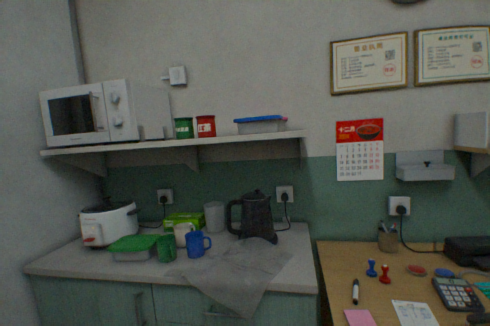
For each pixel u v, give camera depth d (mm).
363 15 1088
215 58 1259
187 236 1028
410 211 1168
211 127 984
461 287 789
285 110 1222
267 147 1269
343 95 1155
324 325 1137
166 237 1033
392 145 1142
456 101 1060
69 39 1341
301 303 801
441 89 1066
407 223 1179
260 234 1016
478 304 708
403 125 1120
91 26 1381
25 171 1091
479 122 915
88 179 1427
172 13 1272
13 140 1047
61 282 1017
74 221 1325
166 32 1294
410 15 1049
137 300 944
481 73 1008
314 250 1298
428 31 1030
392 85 1092
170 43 1298
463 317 694
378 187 1183
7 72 1026
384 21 1074
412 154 1125
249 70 1231
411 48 1067
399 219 1184
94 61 1410
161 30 1298
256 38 1201
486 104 1034
